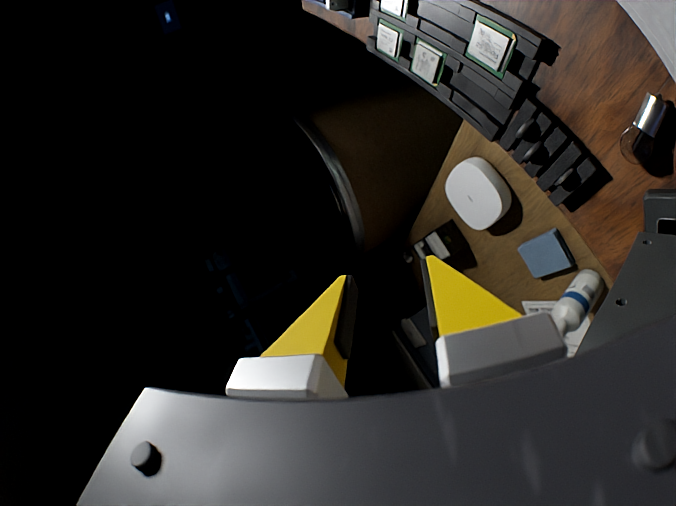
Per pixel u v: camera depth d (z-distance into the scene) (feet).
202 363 14.556
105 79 8.695
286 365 0.196
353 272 14.605
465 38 0.587
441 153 2.685
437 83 0.744
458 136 1.512
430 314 0.213
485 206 1.427
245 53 10.713
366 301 15.073
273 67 10.230
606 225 0.484
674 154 0.265
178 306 15.890
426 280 0.249
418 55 0.729
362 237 2.661
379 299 4.415
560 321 0.945
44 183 6.839
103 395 5.629
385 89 2.771
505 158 1.283
